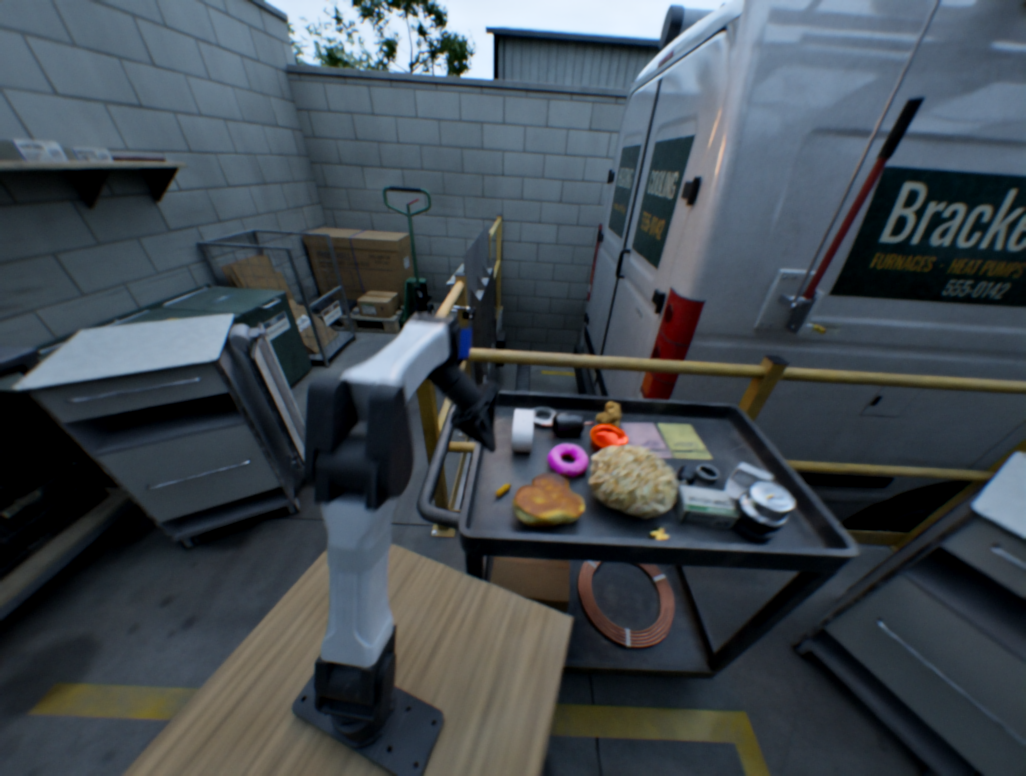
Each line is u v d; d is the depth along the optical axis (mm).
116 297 1781
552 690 486
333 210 3498
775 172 1074
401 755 418
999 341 1316
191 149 2125
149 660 1133
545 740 443
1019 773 812
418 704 458
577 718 1075
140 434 1170
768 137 1043
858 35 973
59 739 974
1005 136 1041
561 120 3041
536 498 715
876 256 1176
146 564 1386
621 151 2308
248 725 439
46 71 1480
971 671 844
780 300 1199
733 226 1135
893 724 1022
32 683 1069
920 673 935
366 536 349
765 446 907
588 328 3090
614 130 3075
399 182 3343
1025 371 1385
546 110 3004
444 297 4012
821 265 1119
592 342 2876
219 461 1297
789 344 1341
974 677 842
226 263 2421
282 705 457
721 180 1092
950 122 1030
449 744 435
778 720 1099
